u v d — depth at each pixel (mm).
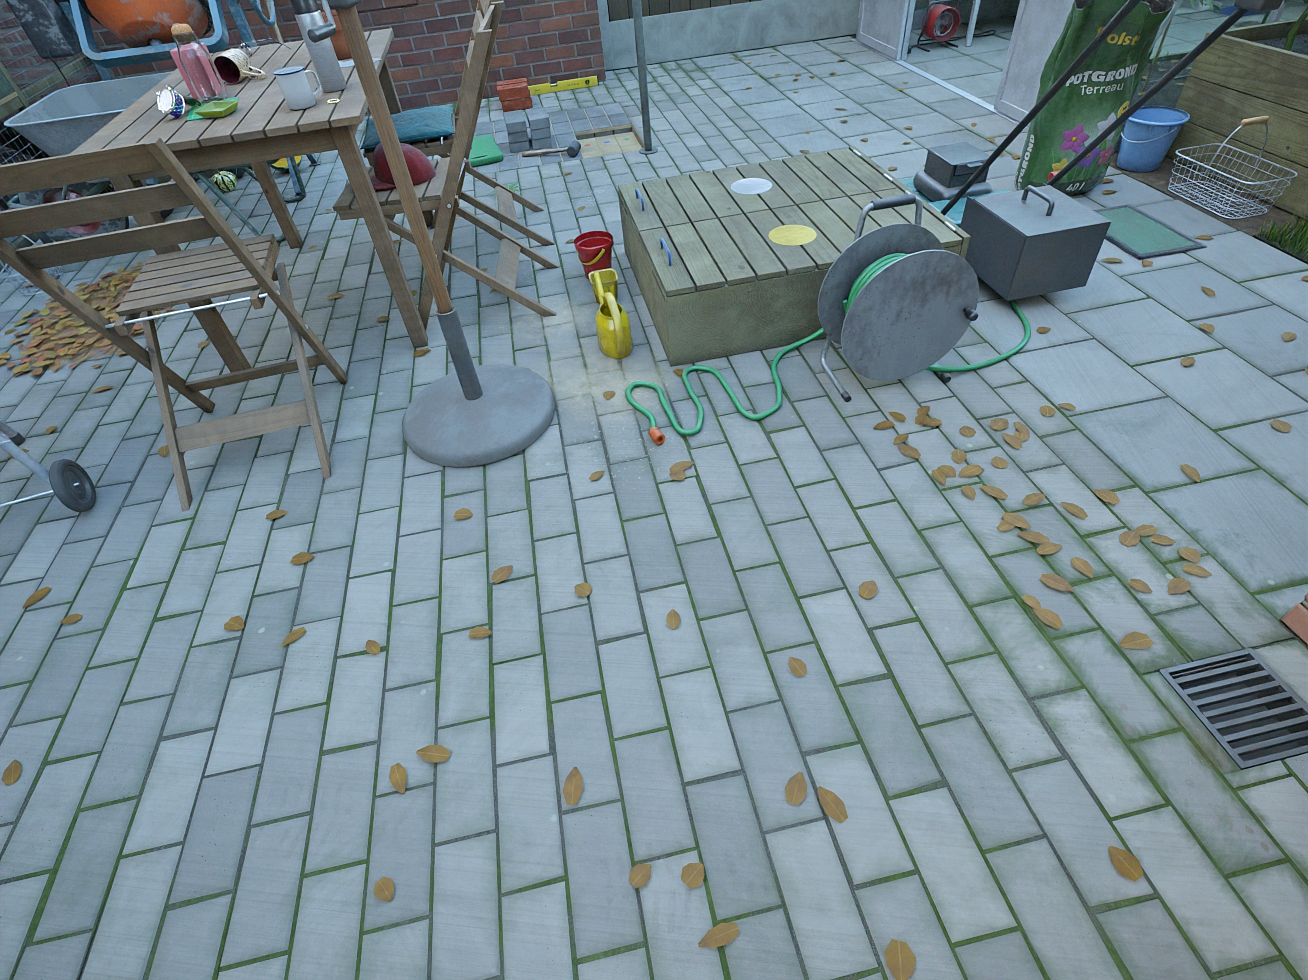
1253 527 1510
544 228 2960
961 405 1888
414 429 1925
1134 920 1015
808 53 4665
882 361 1880
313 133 1851
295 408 1905
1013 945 1006
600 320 2138
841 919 1046
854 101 3861
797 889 1079
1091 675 1295
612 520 1684
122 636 1551
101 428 2153
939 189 2453
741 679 1349
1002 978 979
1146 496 1598
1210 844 1076
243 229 3235
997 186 2888
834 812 1152
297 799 1249
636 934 1053
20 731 1396
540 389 2013
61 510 1882
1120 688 1271
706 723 1288
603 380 2115
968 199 2227
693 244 2146
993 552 1520
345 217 2141
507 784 1237
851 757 1220
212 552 1721
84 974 1078
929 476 1710
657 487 1759
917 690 1301
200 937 1100
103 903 1152
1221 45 2633
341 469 1912
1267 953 973
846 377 2023
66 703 1438
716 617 1461
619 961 1030
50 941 1117
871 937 1029
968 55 4327
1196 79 2755
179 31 1897
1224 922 1003
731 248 2105
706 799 1189
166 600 1620
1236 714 1297
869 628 1411
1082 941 1001
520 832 1176
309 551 1697
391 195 2145
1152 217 2563
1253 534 1497
